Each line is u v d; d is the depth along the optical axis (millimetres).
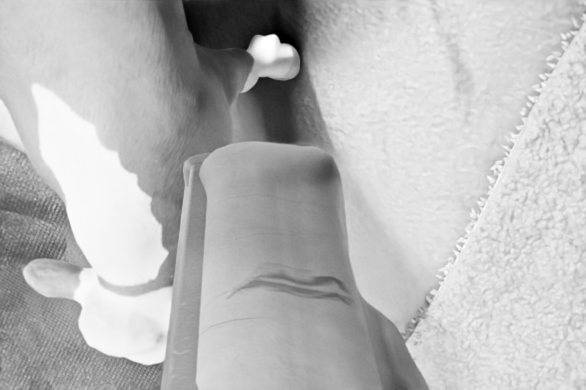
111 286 224
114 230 215
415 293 299
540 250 275
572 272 276
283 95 281
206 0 274
